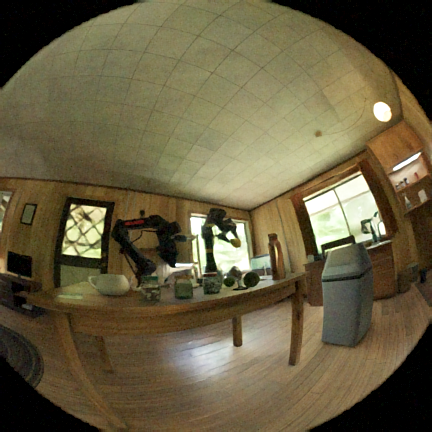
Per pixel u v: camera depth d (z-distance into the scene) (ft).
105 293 1.292
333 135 4.249
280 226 9.805
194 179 7.850
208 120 4.306
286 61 1.734
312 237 7.406
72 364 0.466
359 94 1.672
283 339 3.085
